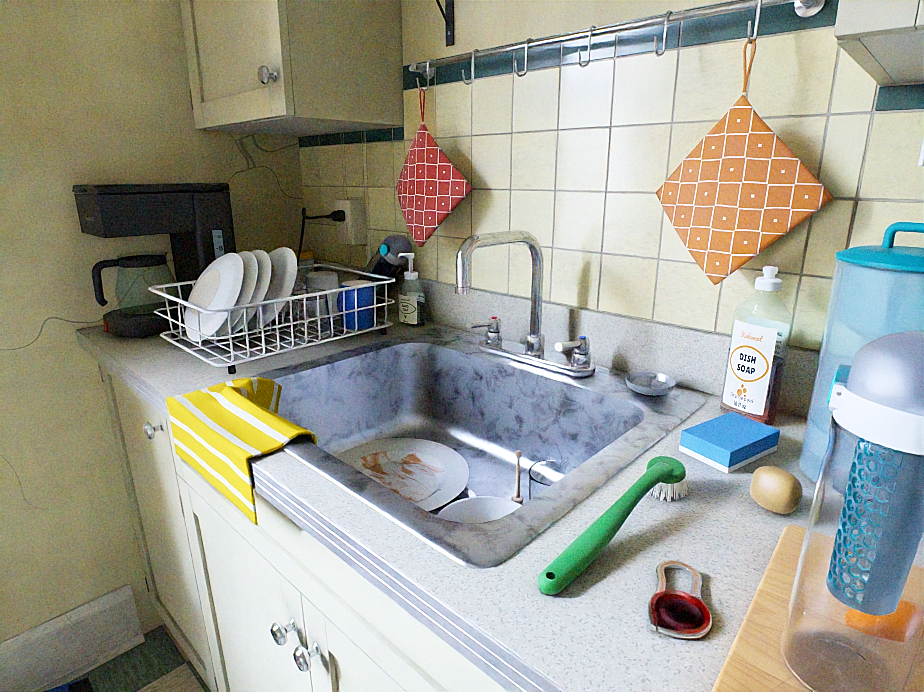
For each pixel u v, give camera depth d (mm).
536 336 1015
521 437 1020
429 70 1160
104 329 1201
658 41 835
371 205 1406
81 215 1177
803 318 780
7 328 1167
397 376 1155
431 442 1076
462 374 1102
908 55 505
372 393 1112
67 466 1306
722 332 865
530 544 523
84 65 1172
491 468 1023
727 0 763
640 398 862
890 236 560
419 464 1030
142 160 1294
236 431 747
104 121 1221
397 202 1334
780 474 555
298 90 1058
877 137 677
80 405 1302
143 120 1278
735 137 723
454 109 1146
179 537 1154
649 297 937
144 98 1270
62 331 1244
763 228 723
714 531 541
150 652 1469
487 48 1057
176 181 1359
